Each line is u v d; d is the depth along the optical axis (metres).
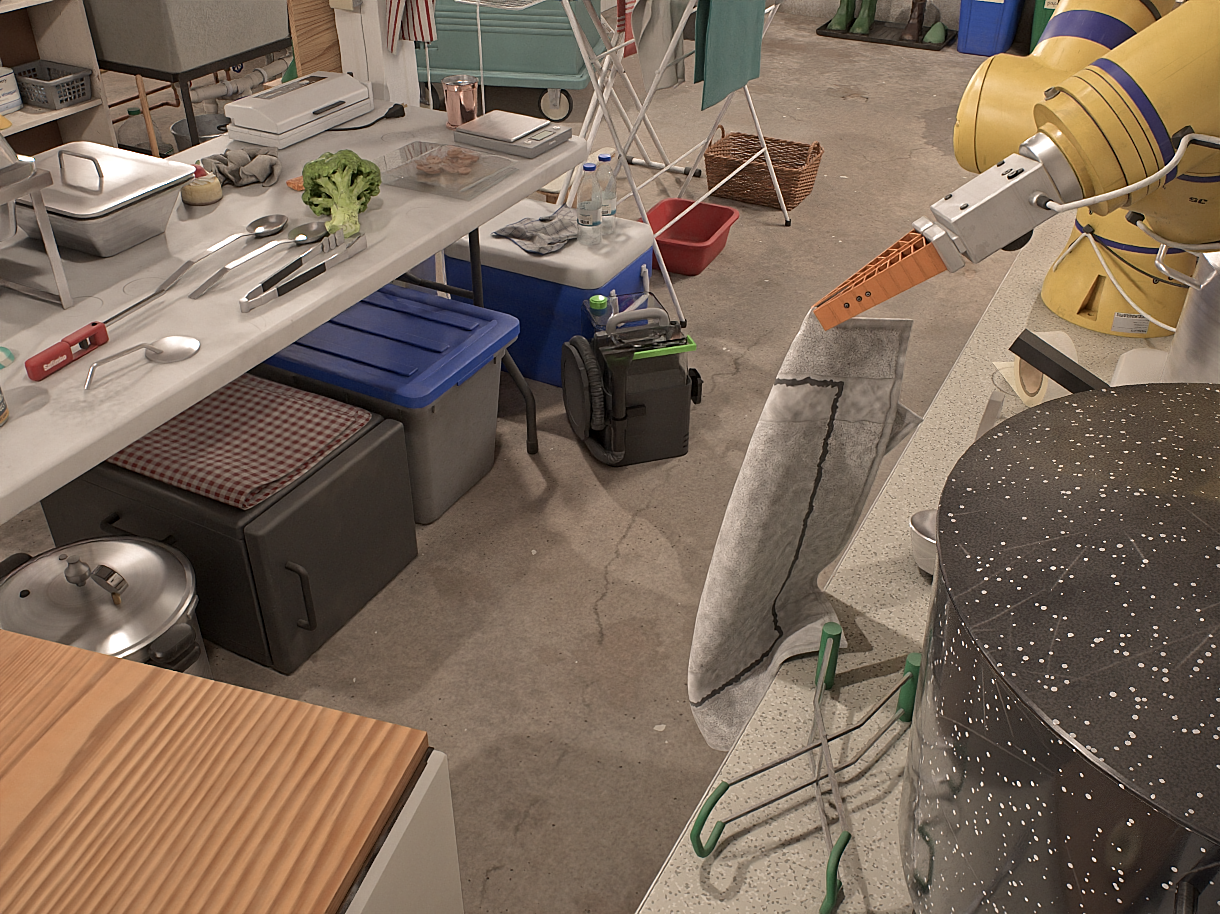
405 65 2.886
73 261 2.024
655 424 2.802
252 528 2.048
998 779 0.560
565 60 4.855
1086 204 0.744
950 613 0.588
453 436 2.583
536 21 4.783
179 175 2.062
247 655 2.267
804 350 0.874
